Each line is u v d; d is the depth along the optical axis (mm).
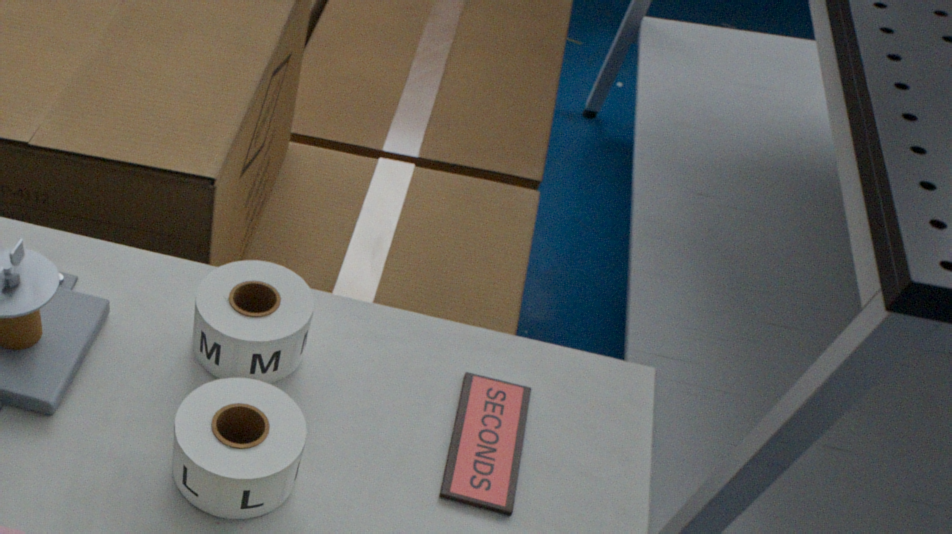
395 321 568
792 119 1702
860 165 734
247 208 966
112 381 542
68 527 481
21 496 494
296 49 1025
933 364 1333
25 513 487
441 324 566
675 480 1218
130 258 607
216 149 777
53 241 619
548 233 1871
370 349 554
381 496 490
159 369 547
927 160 696
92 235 848
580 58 2261
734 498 845
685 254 1484
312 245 1085
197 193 771
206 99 822
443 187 1146
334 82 1291
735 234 1512
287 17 907
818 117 1704
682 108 1729
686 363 1343
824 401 729
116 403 532
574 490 490
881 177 695
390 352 552
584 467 499
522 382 536
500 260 1064
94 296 569
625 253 1831
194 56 865
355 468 501
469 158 1180
